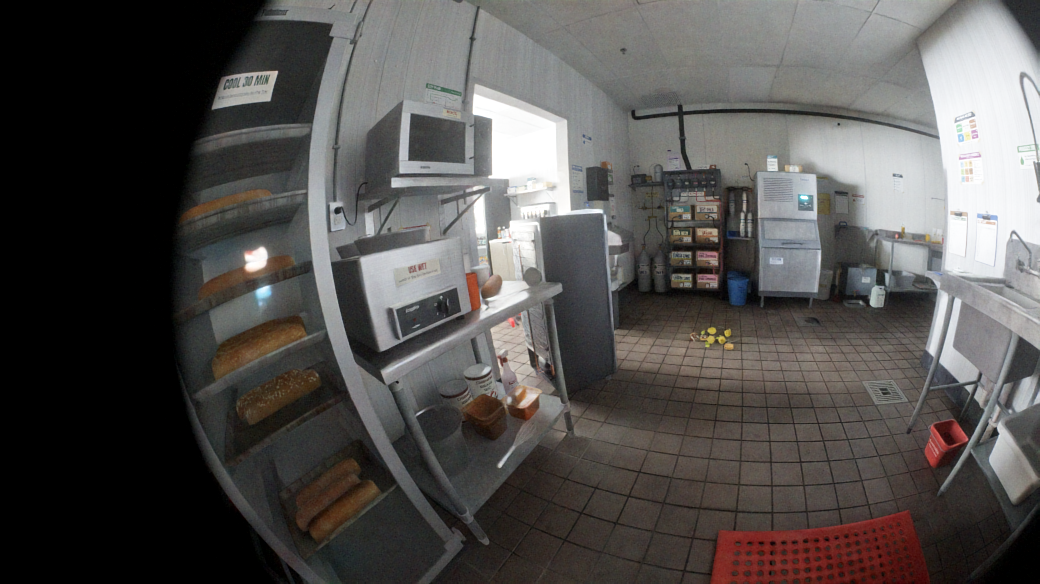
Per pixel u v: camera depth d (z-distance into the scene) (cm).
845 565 50.7
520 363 233.5
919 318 243.3
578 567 71.5
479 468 92.8
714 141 376.8
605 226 184.8
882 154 294.9
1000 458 27.2
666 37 194.2
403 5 66.9
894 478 79.6
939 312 141.6
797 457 115.6
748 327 284.6
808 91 272.1
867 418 127.1
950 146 105.0
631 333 290.3
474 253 161.3
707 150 383.4
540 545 79.8
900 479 77.2
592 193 297.2
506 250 447.1
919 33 82.1
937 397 117.1
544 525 90.0
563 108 240.2
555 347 133.2
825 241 360.3
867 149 302.6
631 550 79.9
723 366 215.5
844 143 313.9
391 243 60.5
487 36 134.1
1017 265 51.3
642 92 327.1
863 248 341.4
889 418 120.0
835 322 272.3
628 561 74.9
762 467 114.8
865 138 299.0
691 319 318.3
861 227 335.1
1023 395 38.5
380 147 76.6
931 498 56.6
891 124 270.7
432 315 68.6
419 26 84.1
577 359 184.7
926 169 268.3
